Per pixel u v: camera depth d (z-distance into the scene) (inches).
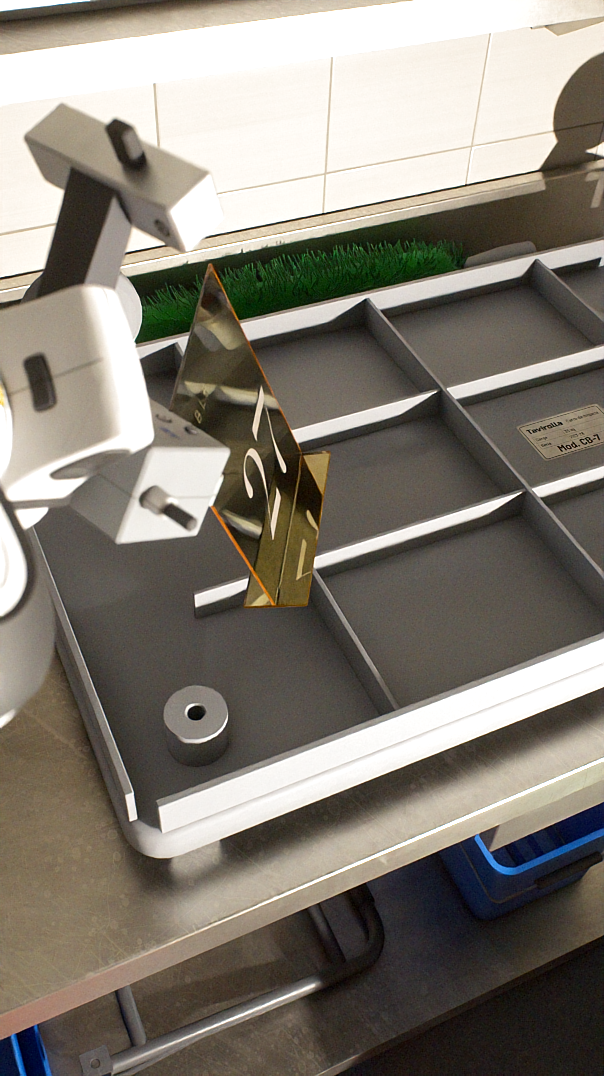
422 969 49.77
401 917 51.50
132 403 15.00
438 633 29.89
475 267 41.03
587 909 52.16
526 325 40.73
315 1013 48.18
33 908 26.40
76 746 29.71
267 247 42.28
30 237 38.54
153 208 15.48
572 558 31.26
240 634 29.58
